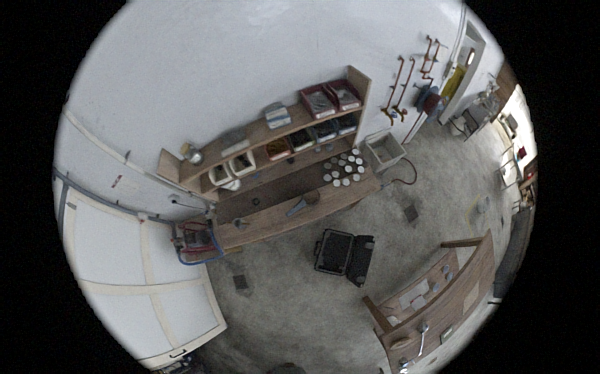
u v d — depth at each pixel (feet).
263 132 2.175
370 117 3.356
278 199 3.073
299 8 0.926
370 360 2.020
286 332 3.600
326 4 0.893
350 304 3.818
